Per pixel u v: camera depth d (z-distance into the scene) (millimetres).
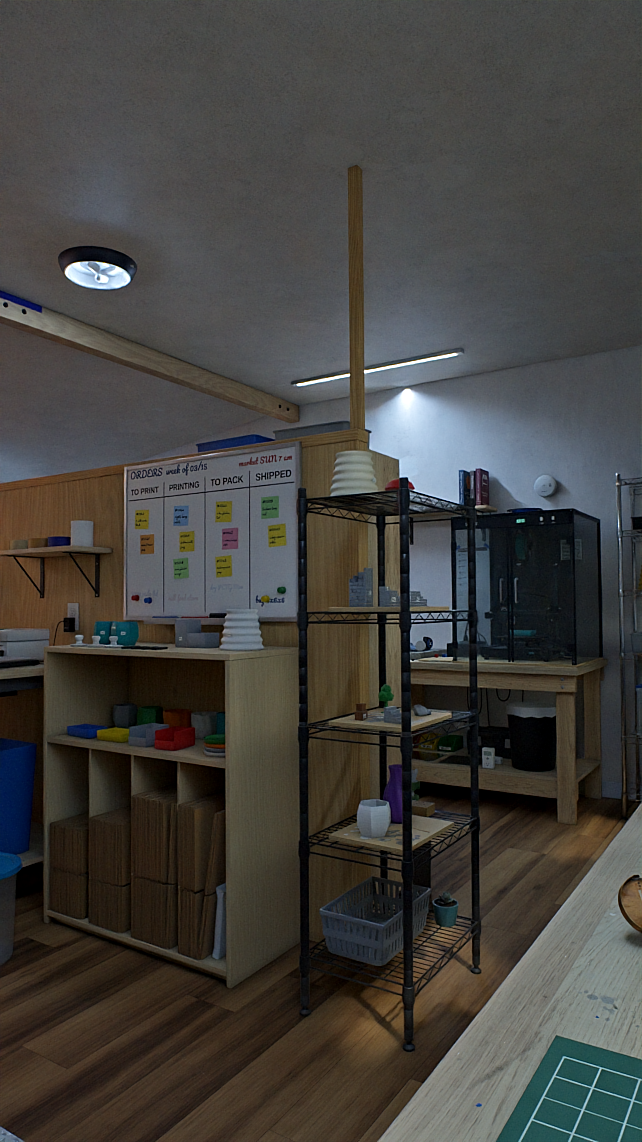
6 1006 2069
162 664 2885
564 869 3129
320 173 2540
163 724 2543
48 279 3350
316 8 1820
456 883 2987
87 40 1916
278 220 2855
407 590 1902
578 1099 475
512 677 3913
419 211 2794
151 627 2923
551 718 3999
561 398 4495
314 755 2500
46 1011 2045
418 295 3566
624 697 3861
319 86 2104
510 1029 563
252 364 4583
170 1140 1542
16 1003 2085
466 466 4811
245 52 1968
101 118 2234
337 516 2261
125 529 2992
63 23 1856
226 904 2187
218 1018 2012
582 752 4370
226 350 4325
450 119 2253
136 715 2843
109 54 1968
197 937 2261
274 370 4704
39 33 1888
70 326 3782
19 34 1889
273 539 2601
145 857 2375
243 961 2221
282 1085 1724
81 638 2670
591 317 3846
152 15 1836
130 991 2155
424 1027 1962
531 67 2028
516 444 4637
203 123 2265
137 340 4146
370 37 1918
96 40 1916
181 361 4470
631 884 729
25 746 2783
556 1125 451
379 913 2281
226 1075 1762
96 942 2474
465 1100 481
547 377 4543
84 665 2796
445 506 2262
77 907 2549
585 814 3944
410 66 2025
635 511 4251
